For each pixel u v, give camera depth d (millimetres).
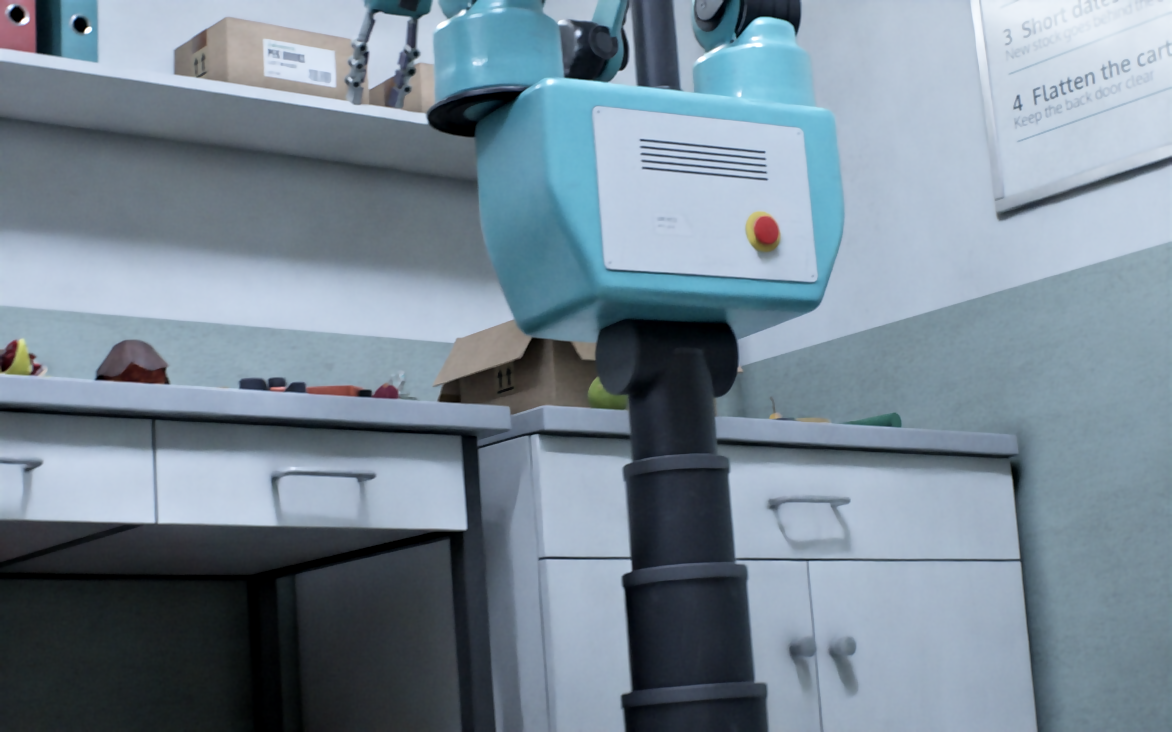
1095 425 3423
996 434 3482
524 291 2427
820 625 3179
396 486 2800
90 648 3172
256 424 2707
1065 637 3442
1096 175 3435
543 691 2873
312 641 3343
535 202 2345
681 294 2366
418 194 3716
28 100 3176
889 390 3789
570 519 2928
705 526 2380
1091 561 3411
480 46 2404
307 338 3517
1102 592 3389
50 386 2492
